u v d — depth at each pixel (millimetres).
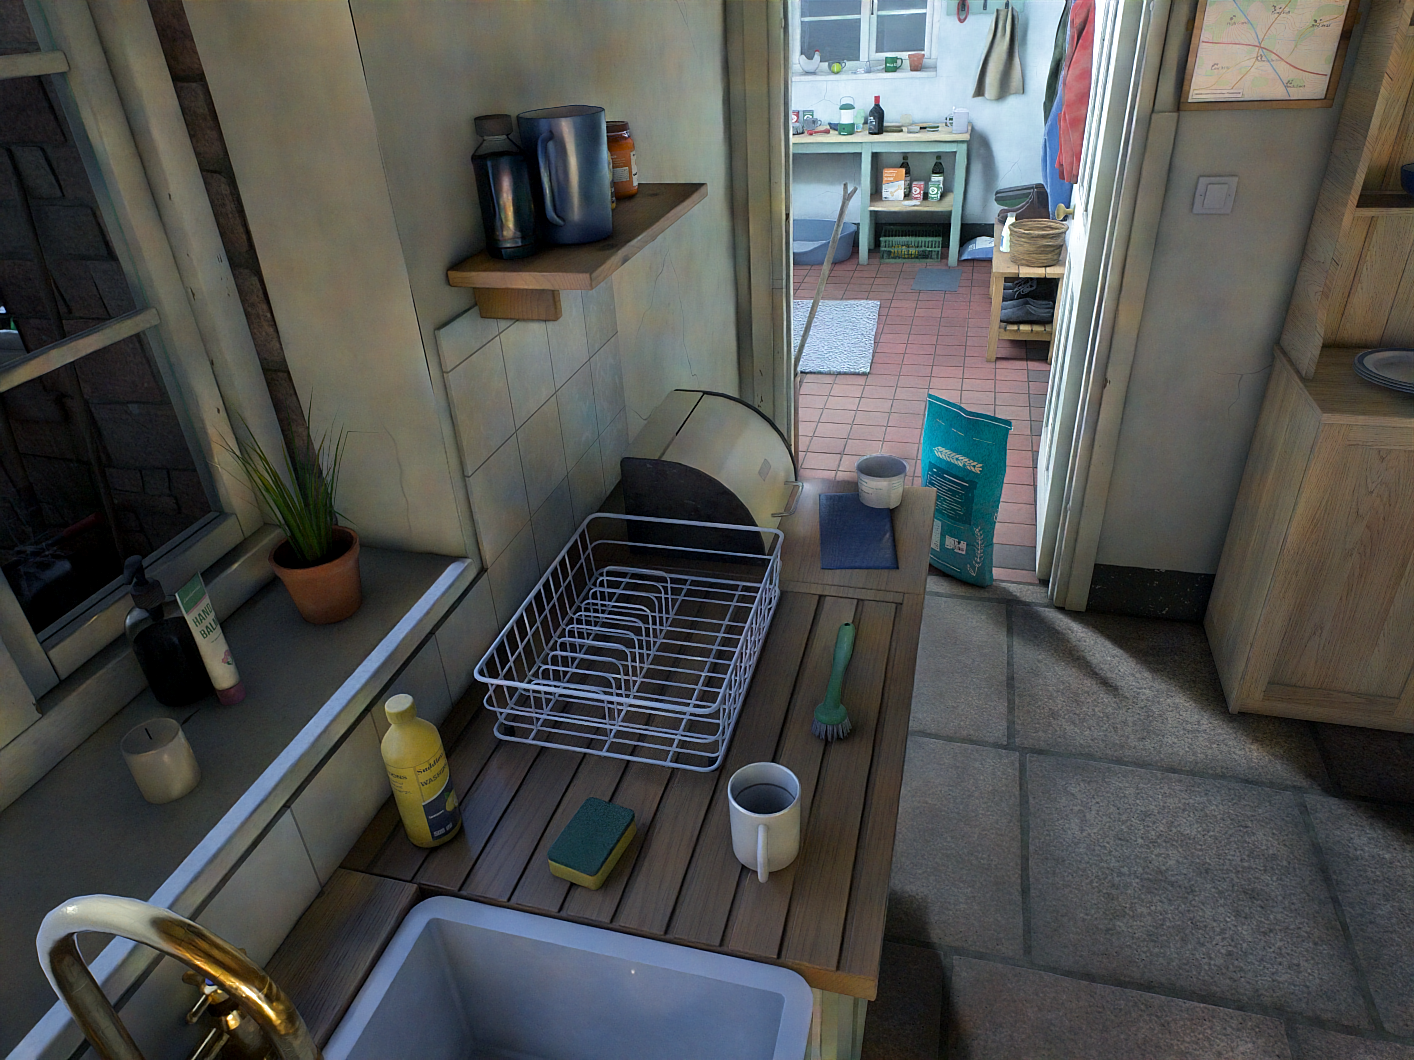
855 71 6370
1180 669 2649
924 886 2076
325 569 1141
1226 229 2281
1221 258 2315
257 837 949
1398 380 2063
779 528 1667
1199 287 2362
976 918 2000
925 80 6113
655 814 1120
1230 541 2621
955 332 5116
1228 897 2011
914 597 1465
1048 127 4697
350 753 1077
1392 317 2262
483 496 1327
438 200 1172
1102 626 2834
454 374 1222
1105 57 2594
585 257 1206
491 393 1322
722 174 2431
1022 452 3847
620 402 1826
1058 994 1845
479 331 1274
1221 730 2436
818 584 1510
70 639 1033
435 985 1043
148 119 1042
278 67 1030
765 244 2582
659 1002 987
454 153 1195
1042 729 2476
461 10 1175
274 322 1214
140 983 814
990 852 2145
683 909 1000
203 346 1176
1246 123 2162
